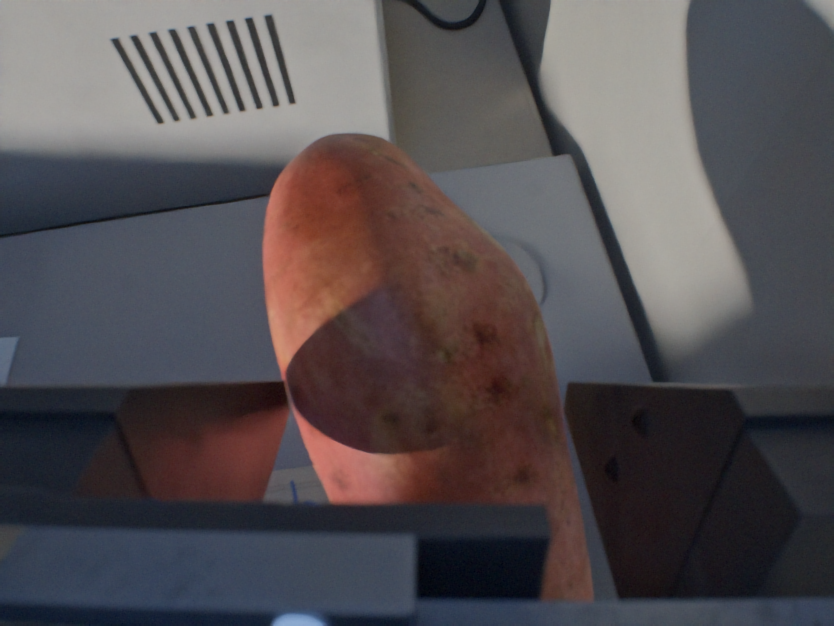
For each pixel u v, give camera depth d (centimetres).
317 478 35.0
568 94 48.1
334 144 18.4
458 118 53.6
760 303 26.7
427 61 57.5
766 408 7.3
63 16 33.2
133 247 44.0
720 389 7.9
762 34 23.7
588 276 40.8
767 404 7.4
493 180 45.2
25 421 7.6
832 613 5.4
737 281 28.3
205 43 36.2
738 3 24.9
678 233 33.5
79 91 37.8
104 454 7.3
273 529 5.7
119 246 44.1
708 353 32.1
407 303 14.5
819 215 22.2
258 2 34.4
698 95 29.2
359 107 42.5
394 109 54.6
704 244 30.8
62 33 34.1
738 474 7.4
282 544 5.6
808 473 6.6
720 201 28.7
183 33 35.4
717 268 29.9
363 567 5.4
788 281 24.6
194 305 41.3
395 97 55.3
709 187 29.5
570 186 44.6
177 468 9.4
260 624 5.2
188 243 43.9
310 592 5.2
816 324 23.2
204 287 41.9
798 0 21.4
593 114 43.5
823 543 6.4
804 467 6.7
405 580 5.3
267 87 39.7
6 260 44.0
